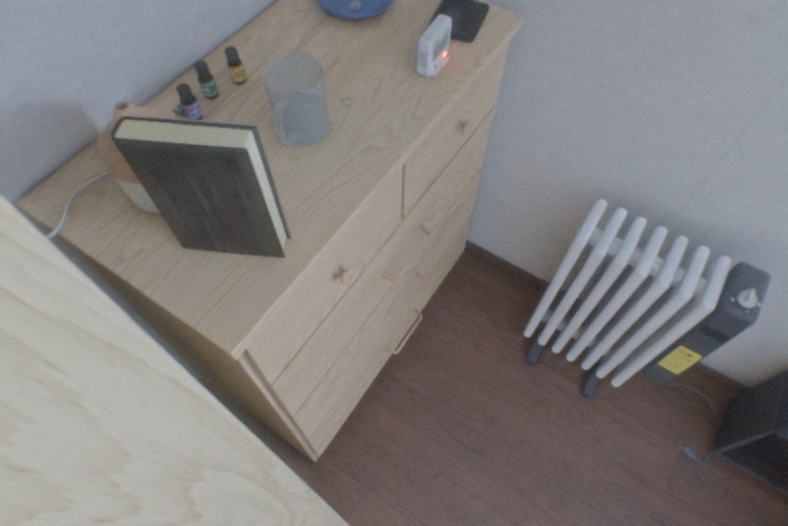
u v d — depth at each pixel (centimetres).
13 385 18.4
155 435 28.3
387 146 83.0
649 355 127.6
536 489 141.7
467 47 95.8
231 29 97.9
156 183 60.1
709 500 140.3
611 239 112.5
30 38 69.0
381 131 84.7
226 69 92.6
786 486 139.7
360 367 128.9
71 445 22.7
